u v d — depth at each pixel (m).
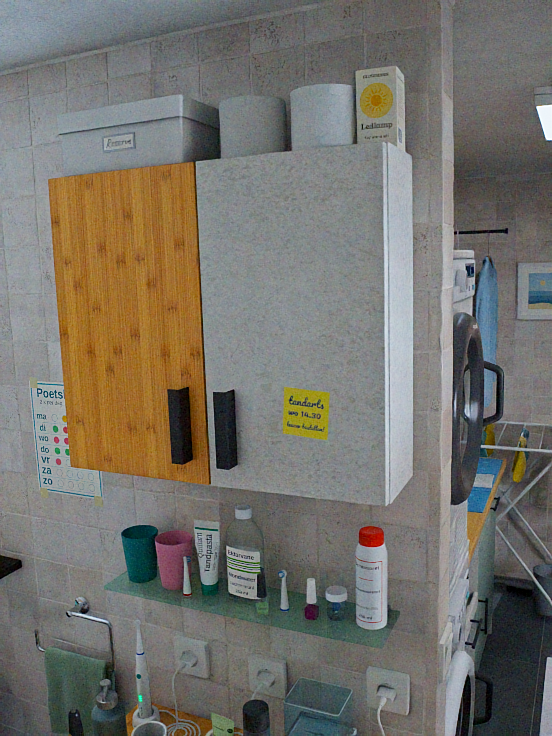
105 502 1.469
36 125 1.385
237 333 1.072
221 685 1.418
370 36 1.074
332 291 0.994
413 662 1.221
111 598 1.509
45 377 1.484
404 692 1.222
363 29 1.078
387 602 1.223
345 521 1.233
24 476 1.562
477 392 1.729
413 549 1.186
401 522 1.188
